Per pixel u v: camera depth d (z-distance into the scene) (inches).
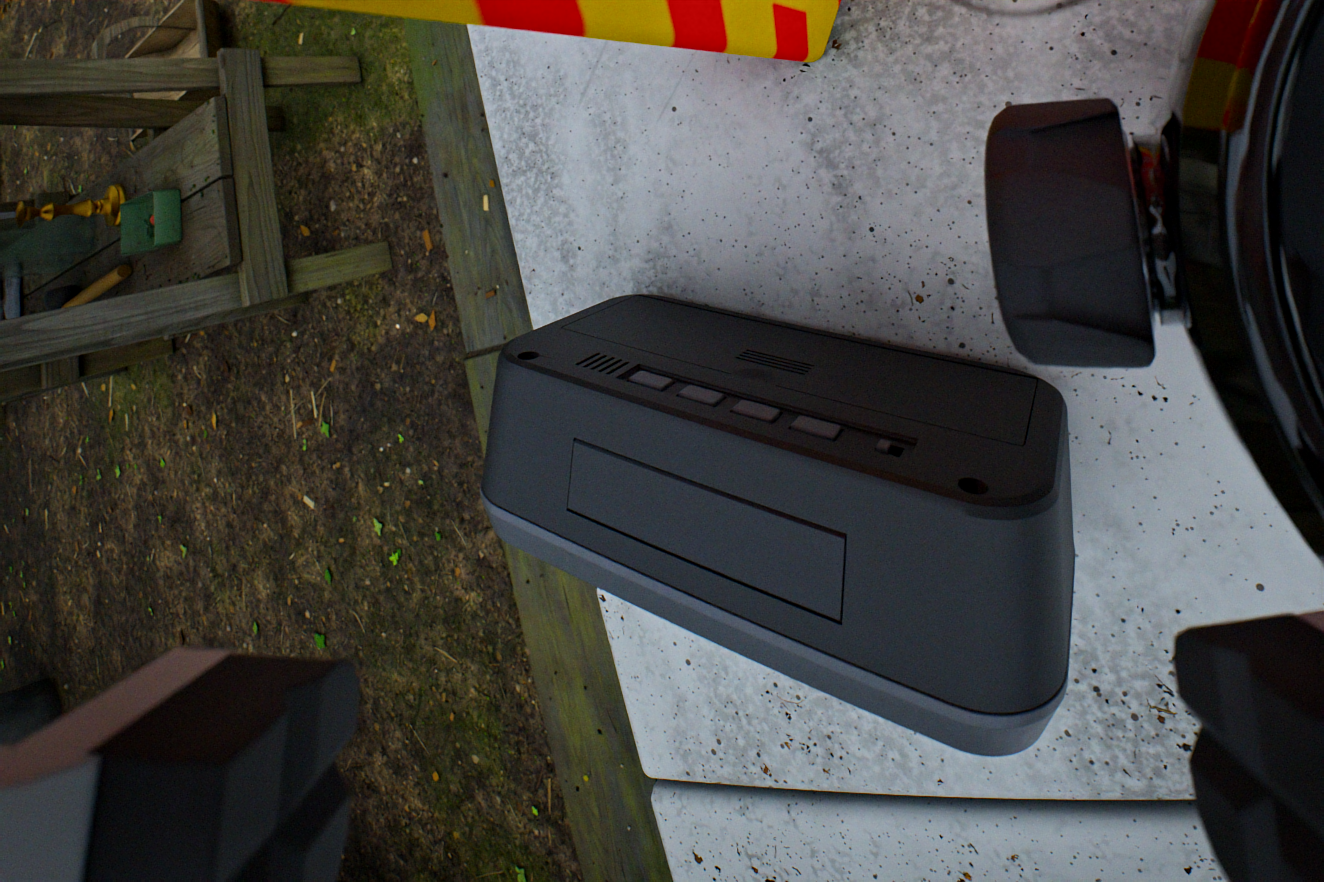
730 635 4.59
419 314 51.15
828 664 4.22
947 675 3.91
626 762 38.51
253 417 59.80
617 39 4.39
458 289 49.54
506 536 5.66
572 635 41.34
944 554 4.07
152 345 66.59
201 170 46.51
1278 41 2.38
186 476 64.36
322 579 52.96
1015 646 3.87
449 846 43.87
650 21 4.52
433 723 45.69
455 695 45.03
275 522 56.87
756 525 4.62
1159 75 3.56
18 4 104.58
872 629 4.15
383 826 46.93
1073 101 3.45
